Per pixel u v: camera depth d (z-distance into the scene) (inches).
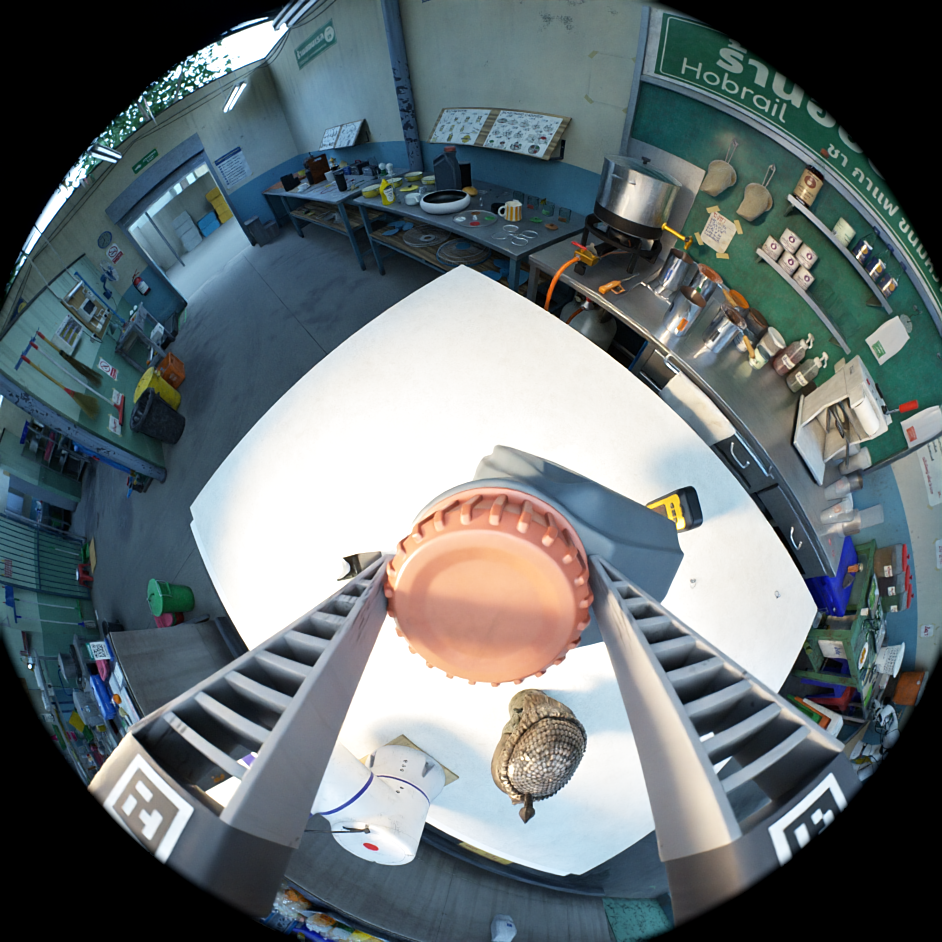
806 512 23.67
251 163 65.88
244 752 26.64
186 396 76.81
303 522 26.12
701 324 33.39
